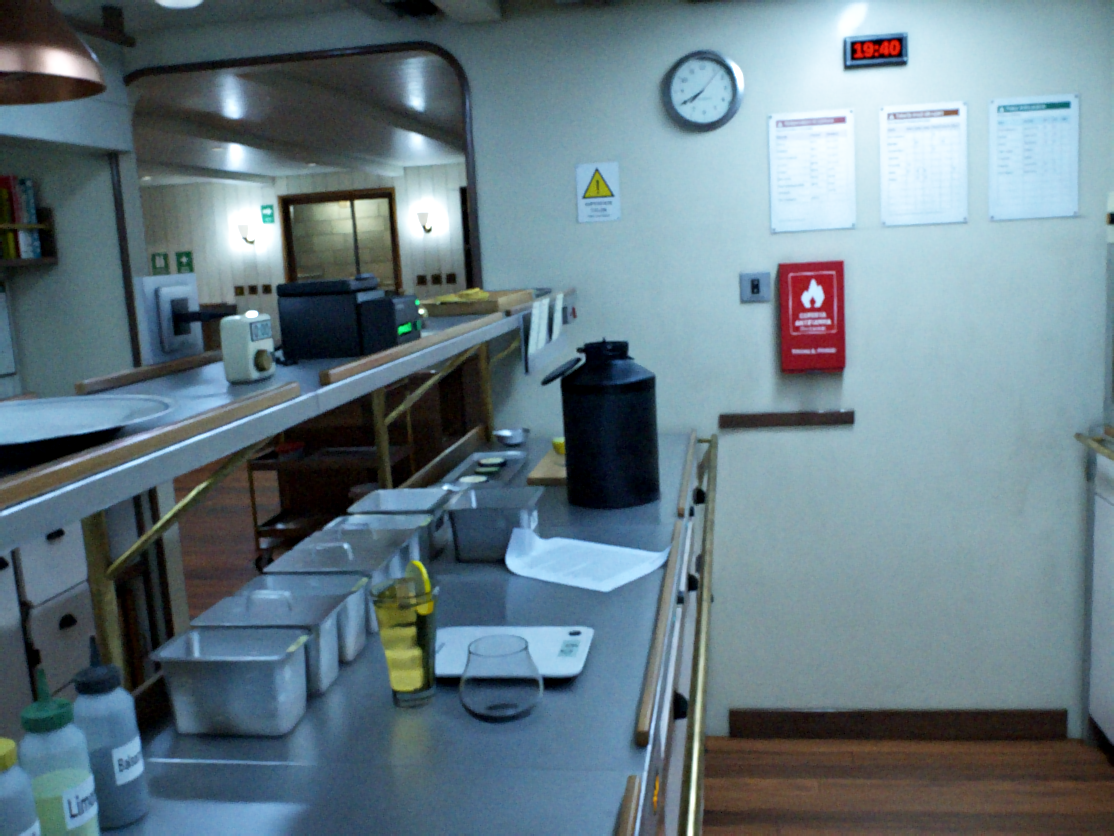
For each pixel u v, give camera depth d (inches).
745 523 123.17
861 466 120.14
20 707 108.32
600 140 118.43
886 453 119.49
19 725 108.04
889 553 121.29
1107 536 110.88
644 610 64.23
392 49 119.64
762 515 122.72
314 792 44.48
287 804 43.60
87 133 117.40
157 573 135.41
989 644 121.31
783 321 116.84
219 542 231.16
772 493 122.13
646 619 62.68
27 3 31.73
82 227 129.16
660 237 119.23
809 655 124.64
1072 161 111.43
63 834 38.87
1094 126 110.70
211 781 45.90
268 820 42.41
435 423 216.62
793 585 123.54
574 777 44.53
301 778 45.75
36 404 38.37
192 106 185.45
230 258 354.64
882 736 124.39
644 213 119.05
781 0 113.22
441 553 78.94
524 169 120.19
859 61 112.06
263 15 120.49
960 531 119.70
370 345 57.71
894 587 121.84
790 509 122.13
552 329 102.02
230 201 351.38
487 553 75.76
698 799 42.72
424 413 216.61
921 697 123.50
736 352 120.09
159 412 33.96
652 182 118.36
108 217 128.45
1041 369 115.53
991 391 116.69
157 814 43.32
